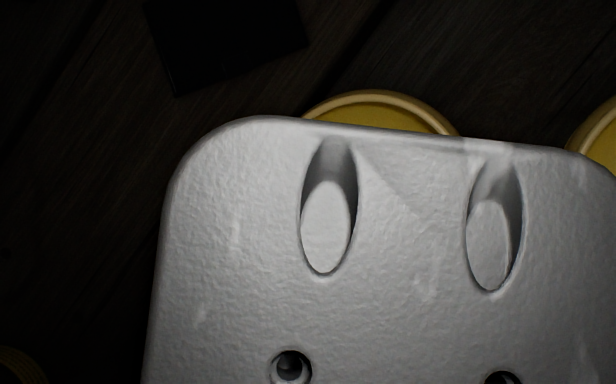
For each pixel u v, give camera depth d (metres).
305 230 0.065
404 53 0.402
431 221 0.064
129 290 0.460
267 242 0.062
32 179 0.468
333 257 0.065
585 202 0.065
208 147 0.062
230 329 0.062
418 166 0.064
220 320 0.061
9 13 0.458
